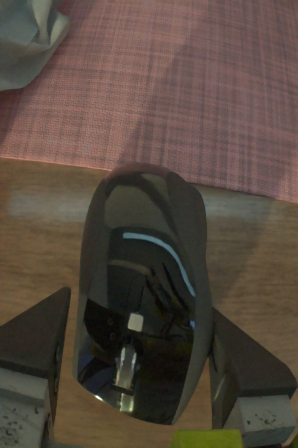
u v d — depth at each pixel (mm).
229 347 137
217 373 139
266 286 192
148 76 216
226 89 218
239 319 187
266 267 195
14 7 188
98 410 171
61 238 191
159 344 147
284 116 217
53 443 94
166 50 222
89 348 155
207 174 203
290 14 242
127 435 169
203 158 205
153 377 148
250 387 113
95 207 166
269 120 215
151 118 209
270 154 209
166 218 158
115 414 171
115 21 226
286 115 217
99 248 157
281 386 114
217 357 145
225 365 131
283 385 115
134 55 220
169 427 171
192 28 229
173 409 151
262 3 242
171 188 168
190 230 161
